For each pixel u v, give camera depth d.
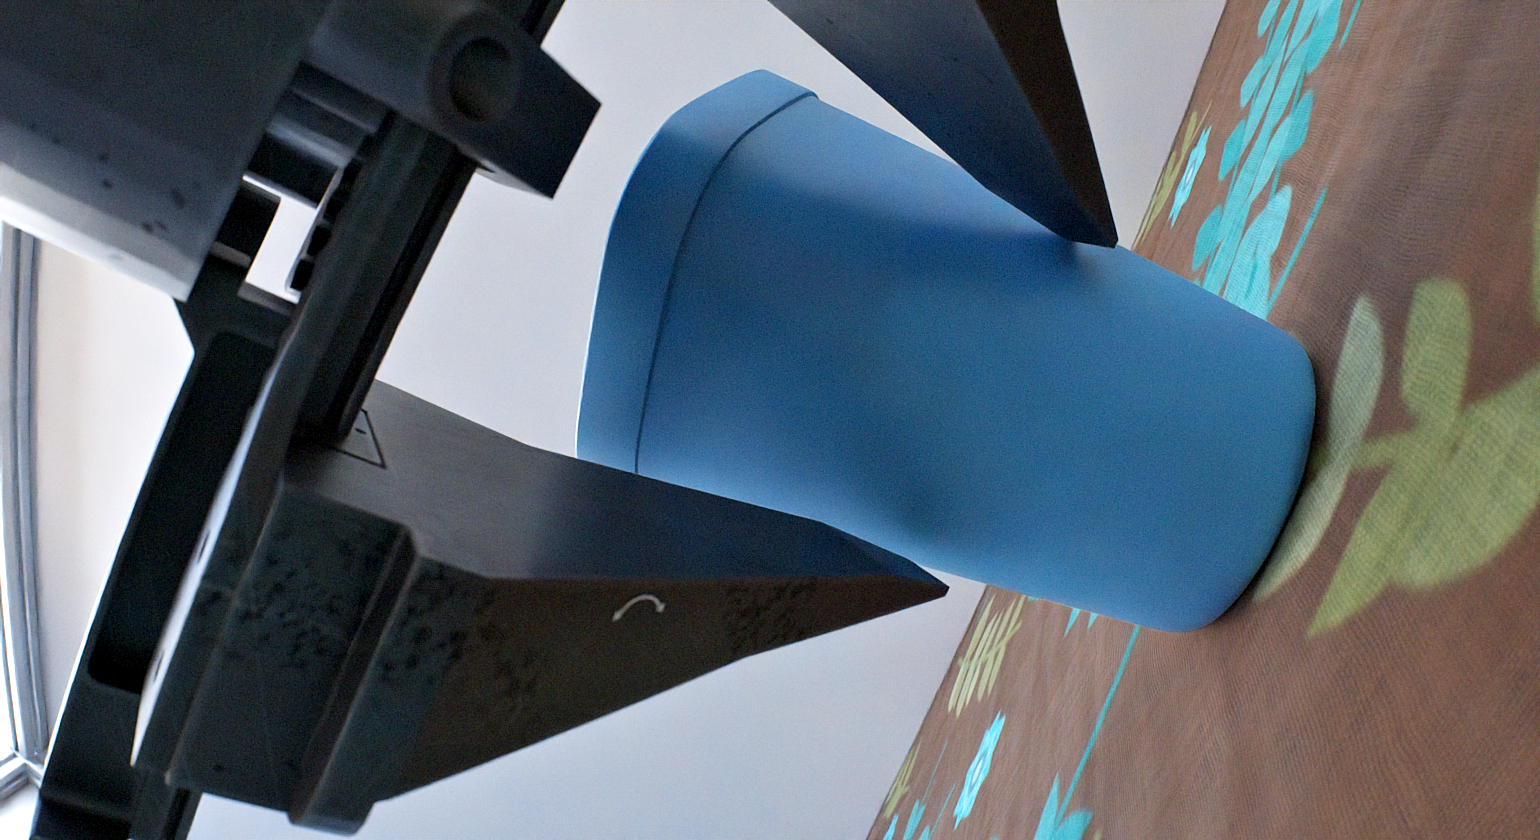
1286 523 0.132
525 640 0.081
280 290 0.592
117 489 0.684
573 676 0.087
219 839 0.763
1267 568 0.133
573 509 0.103
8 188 0.065
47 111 0.060
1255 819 0.102
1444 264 0.109
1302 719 0.102
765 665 0.563
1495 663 0.070
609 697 0.091
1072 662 0.235
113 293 0.636
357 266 0.079
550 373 0.553
